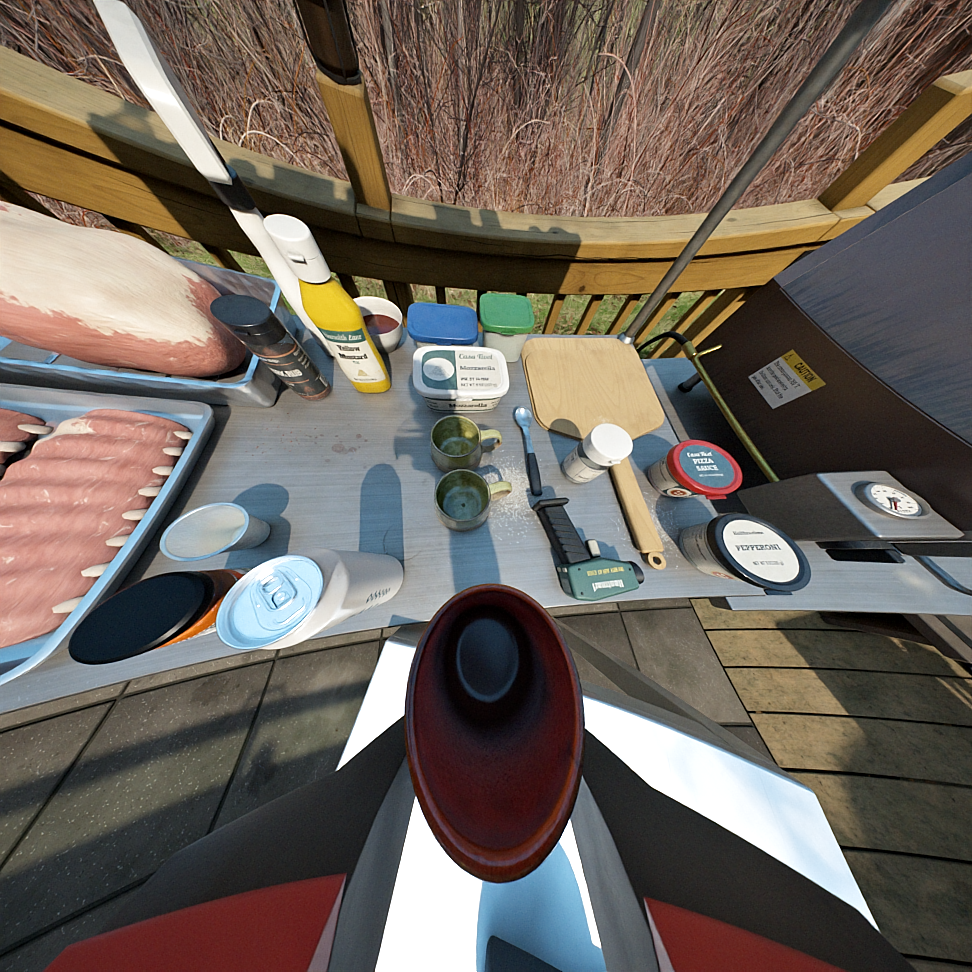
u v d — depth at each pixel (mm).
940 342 349
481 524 318
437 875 206
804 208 814
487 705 111
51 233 305
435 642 86
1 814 834
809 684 1125
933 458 336
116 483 297
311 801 54
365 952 52
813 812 247
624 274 798
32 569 260
